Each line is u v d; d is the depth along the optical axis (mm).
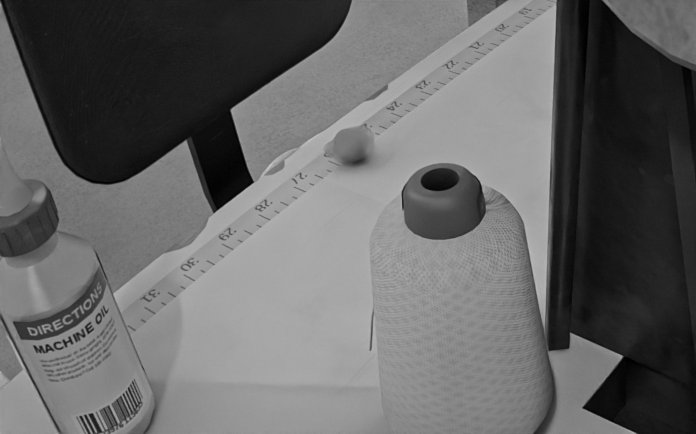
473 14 1569
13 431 386
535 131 537
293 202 495
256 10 987
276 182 508
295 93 2138
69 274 331
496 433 351
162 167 1952
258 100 2122
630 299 393
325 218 486
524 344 340
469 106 556
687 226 331
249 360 417
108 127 879
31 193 319
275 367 415
